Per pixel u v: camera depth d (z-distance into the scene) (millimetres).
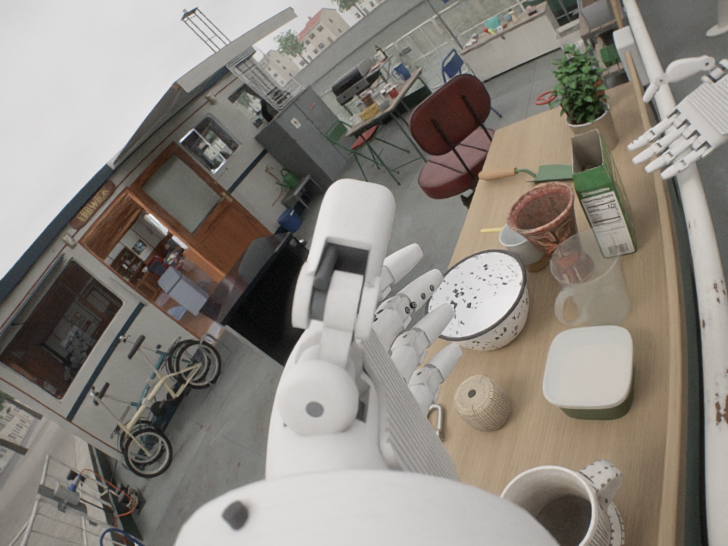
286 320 2039
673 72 376
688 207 412
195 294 5872
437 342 783
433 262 2524
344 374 81
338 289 81
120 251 11093
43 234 3124
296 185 5268
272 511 50
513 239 731
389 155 4618
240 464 2491
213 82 4638
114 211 6198
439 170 1587
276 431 88
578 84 723
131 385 3696
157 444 3776
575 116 778
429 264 2540
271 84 5088
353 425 83
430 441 124
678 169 415
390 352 2226
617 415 440
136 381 3741
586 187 531
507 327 601
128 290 3746
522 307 604
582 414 467
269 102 4889
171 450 3268
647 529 341
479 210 986
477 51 3893
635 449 408
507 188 963
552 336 606
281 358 2033
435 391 201
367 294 81
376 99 3075
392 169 3987
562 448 478
